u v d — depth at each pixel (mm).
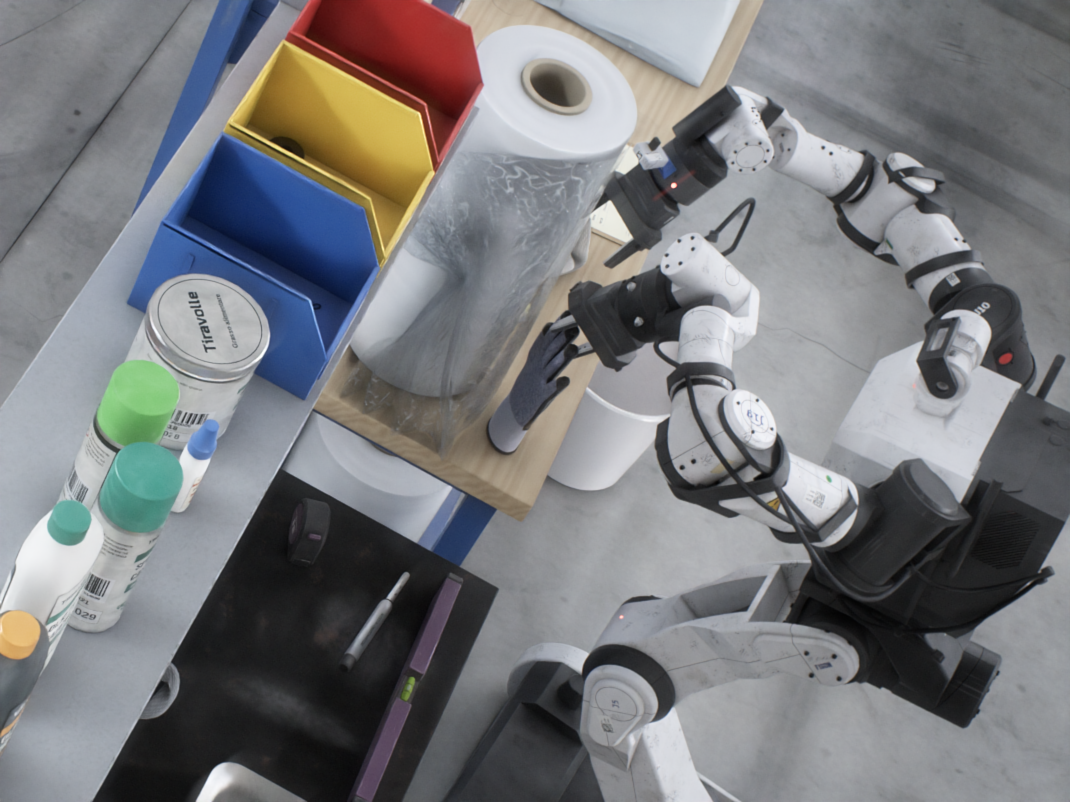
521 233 3311
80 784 2191
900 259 3572
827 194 3610
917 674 3488
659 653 3737
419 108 2656
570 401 3658
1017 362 3436
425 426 3548
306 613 3320
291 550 3348
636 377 4847
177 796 3097
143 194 3434
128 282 2554
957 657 3493
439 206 3340
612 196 3617
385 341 3523
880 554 3133
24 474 2373
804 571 3662
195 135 2708
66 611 2128
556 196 3260
